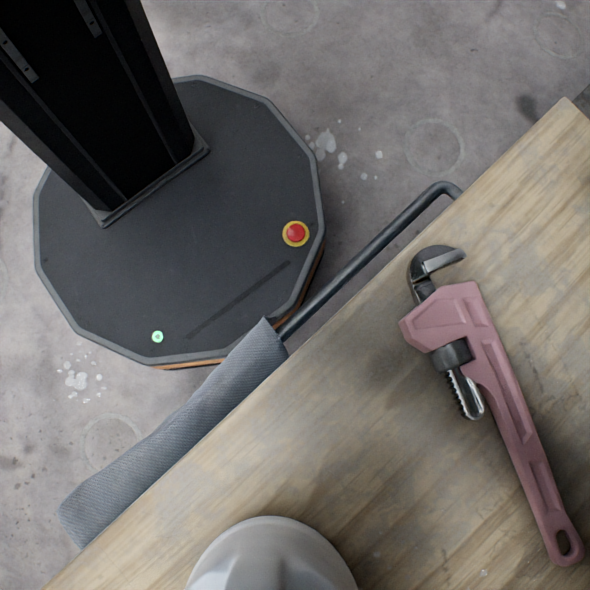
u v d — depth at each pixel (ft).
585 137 1.614
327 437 1.484
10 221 4.450
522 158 1.600
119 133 2.856
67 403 4.253
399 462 1.477
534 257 1.559
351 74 4.660
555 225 1.573
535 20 4.773
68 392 4.265
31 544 4.091
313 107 4.612
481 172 4.552
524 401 1.441
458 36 4.731
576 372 1.515
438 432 1.489
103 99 2.526
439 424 1.492
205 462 1.471
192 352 3.482
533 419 1.496
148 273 3.547
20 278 4.385
